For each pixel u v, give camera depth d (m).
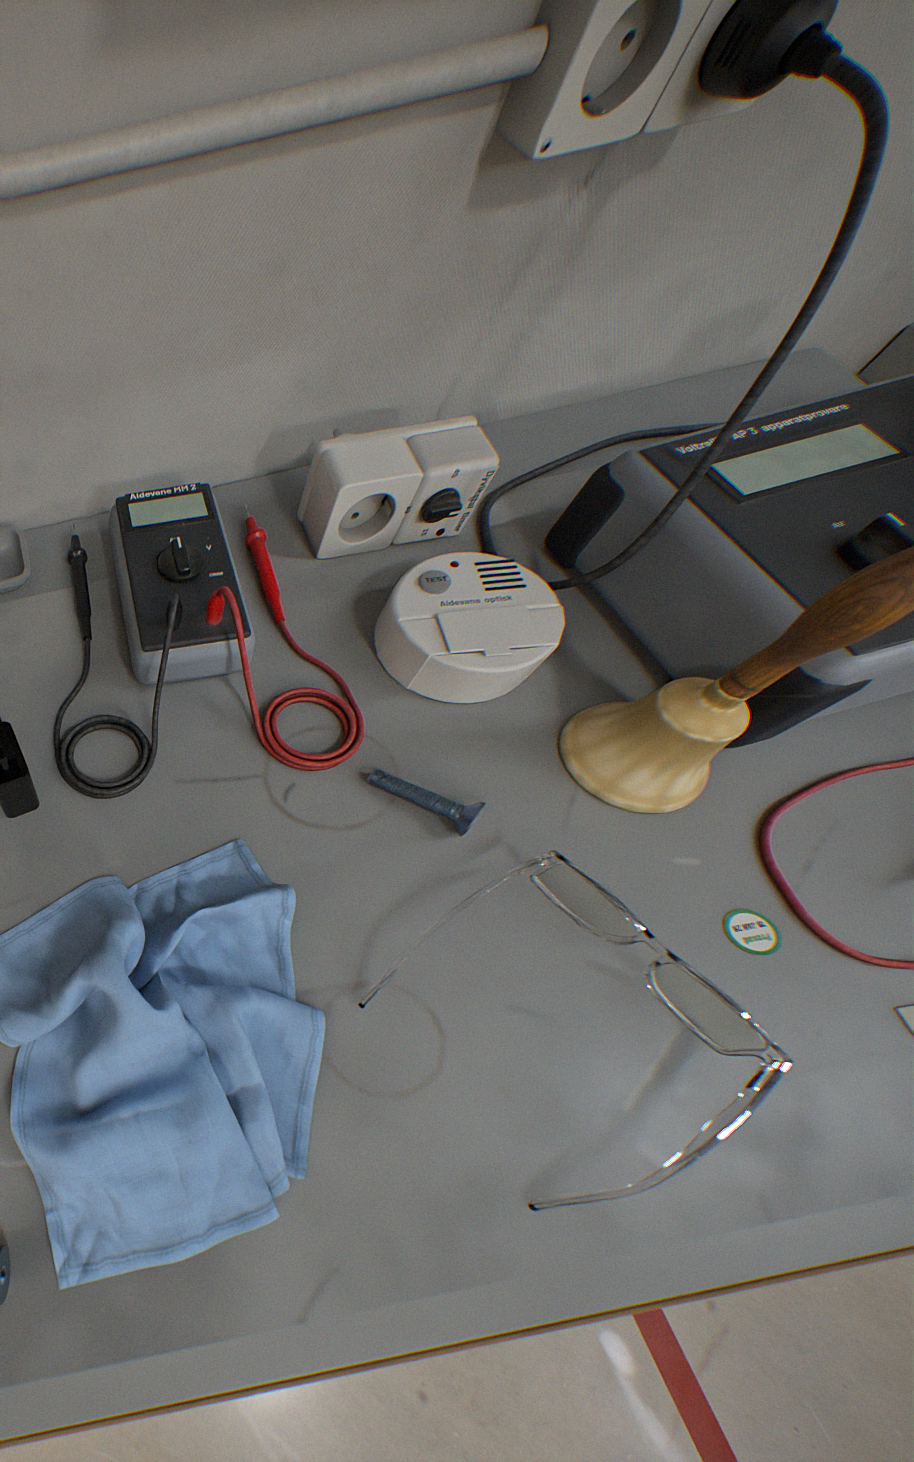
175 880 0.362
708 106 0.312
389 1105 0.304
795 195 0.393
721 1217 0.273
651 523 0.350
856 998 0.302
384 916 0.343
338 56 0.297
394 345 0.428
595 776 0.354
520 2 0.293
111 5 0.269
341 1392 0.939
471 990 0.322
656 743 0.327
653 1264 0.269
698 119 0.316
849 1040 0.295
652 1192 0.279
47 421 0.428
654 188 0.374
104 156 0.299
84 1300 0.284
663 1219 0.275
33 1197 0.304
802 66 0.272
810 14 0.266
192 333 0.396
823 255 0.431
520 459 0.476
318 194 0.344
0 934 0.362
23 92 0.287
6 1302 0.287
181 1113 0.295
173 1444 0.935
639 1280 0.267
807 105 0.351
